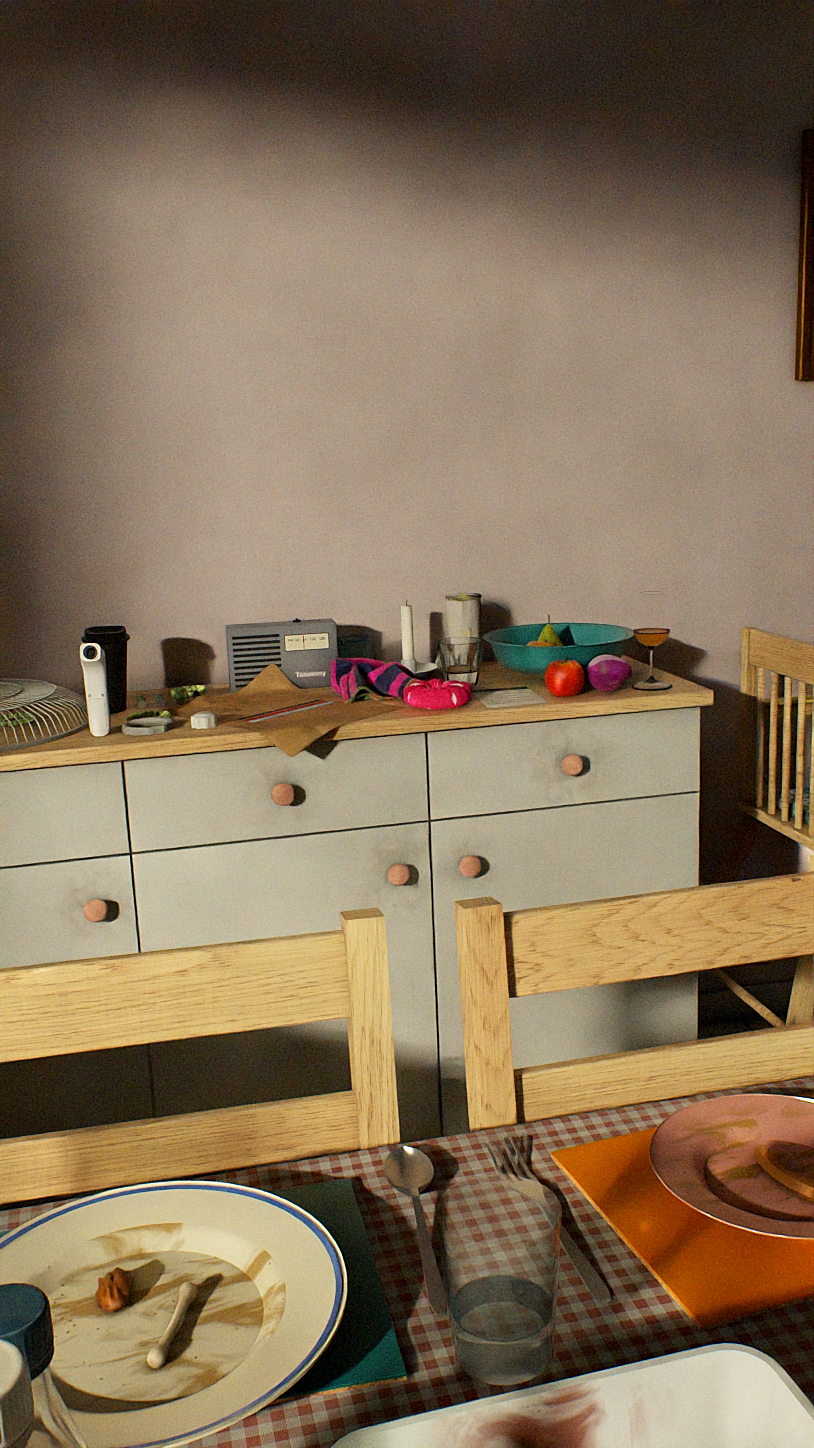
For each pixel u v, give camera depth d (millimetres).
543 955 1153
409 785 2157
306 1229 892
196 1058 2171
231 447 2399
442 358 2455
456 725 2135
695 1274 864
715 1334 815
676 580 2660
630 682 2327
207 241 2315
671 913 1180
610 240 2482
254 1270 872
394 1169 999
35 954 2070
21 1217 965
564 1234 910
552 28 2377
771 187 2534
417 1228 919
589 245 2475
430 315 2433
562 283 2478
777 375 2618
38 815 2025
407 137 2357
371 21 2303
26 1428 431
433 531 2521
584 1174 983
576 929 1158
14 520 2338
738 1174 968
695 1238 902
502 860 2225
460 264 2426
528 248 2449
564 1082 1168
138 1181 1101
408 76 2336
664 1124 1009
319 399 2418
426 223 2397
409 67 2333
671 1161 964
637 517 2612
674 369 2565
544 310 2481
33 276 2262
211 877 2111
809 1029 1224
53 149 2228
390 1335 818
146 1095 2164
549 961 1155
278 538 2454
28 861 2037
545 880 2252
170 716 2202
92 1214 922
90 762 2010
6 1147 1078
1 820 2014
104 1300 843
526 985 1151
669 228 2504
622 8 2398
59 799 2028
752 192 2527
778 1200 934
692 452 2610
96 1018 1082
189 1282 851
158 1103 2172
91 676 2052
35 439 2318
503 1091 1144
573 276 2480
